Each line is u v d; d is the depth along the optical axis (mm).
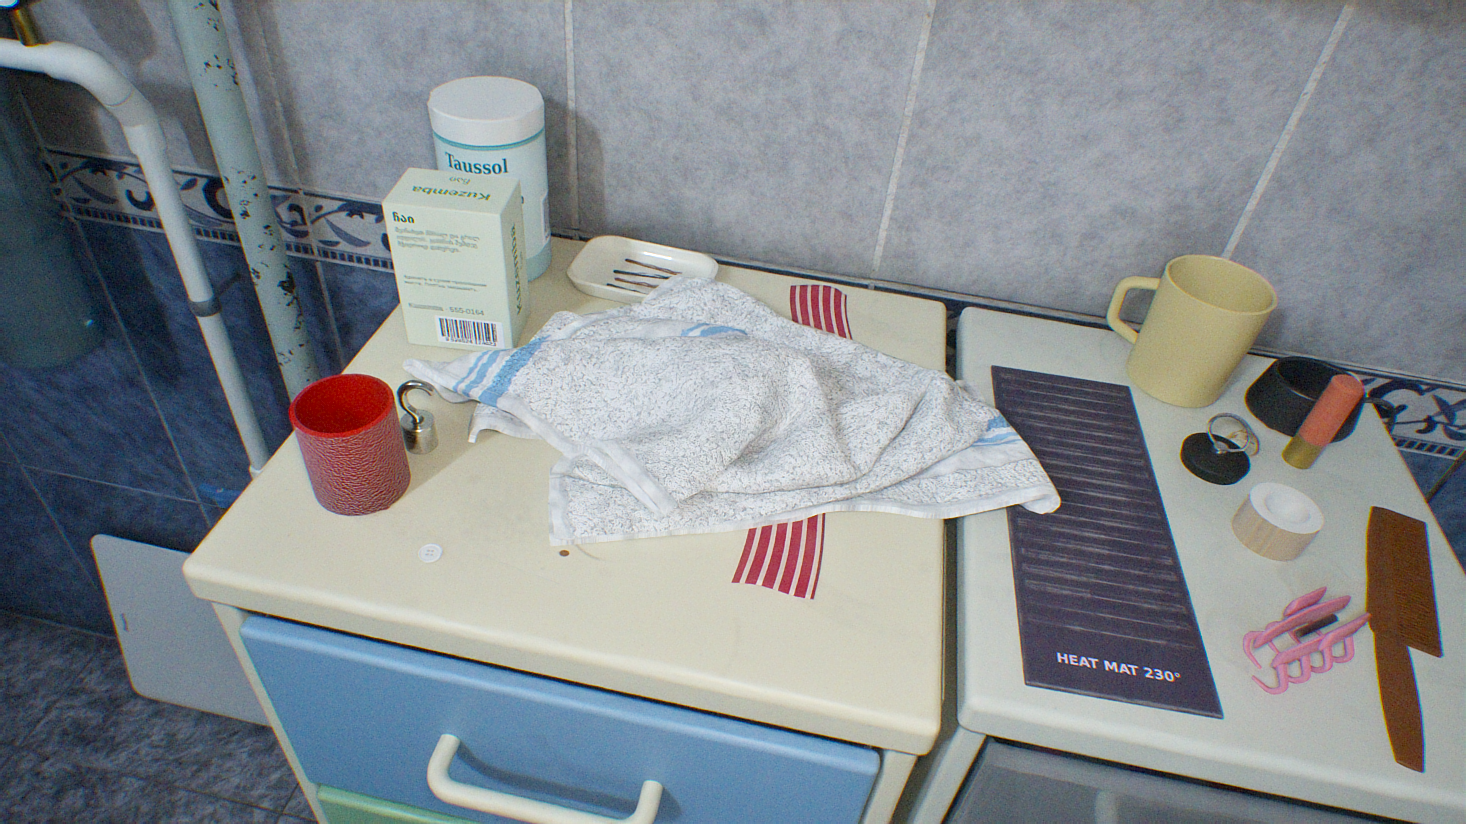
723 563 510
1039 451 596
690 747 491
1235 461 590
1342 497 588
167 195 756
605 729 496
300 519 511
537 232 683
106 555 1204
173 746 1284
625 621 476
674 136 697
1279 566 539
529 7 655
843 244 729
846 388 607
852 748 481
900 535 535
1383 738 455
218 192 815
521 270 630
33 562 1308
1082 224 680
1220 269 643
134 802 1221
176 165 806
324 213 808
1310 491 590
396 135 743
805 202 712
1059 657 474
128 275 904
